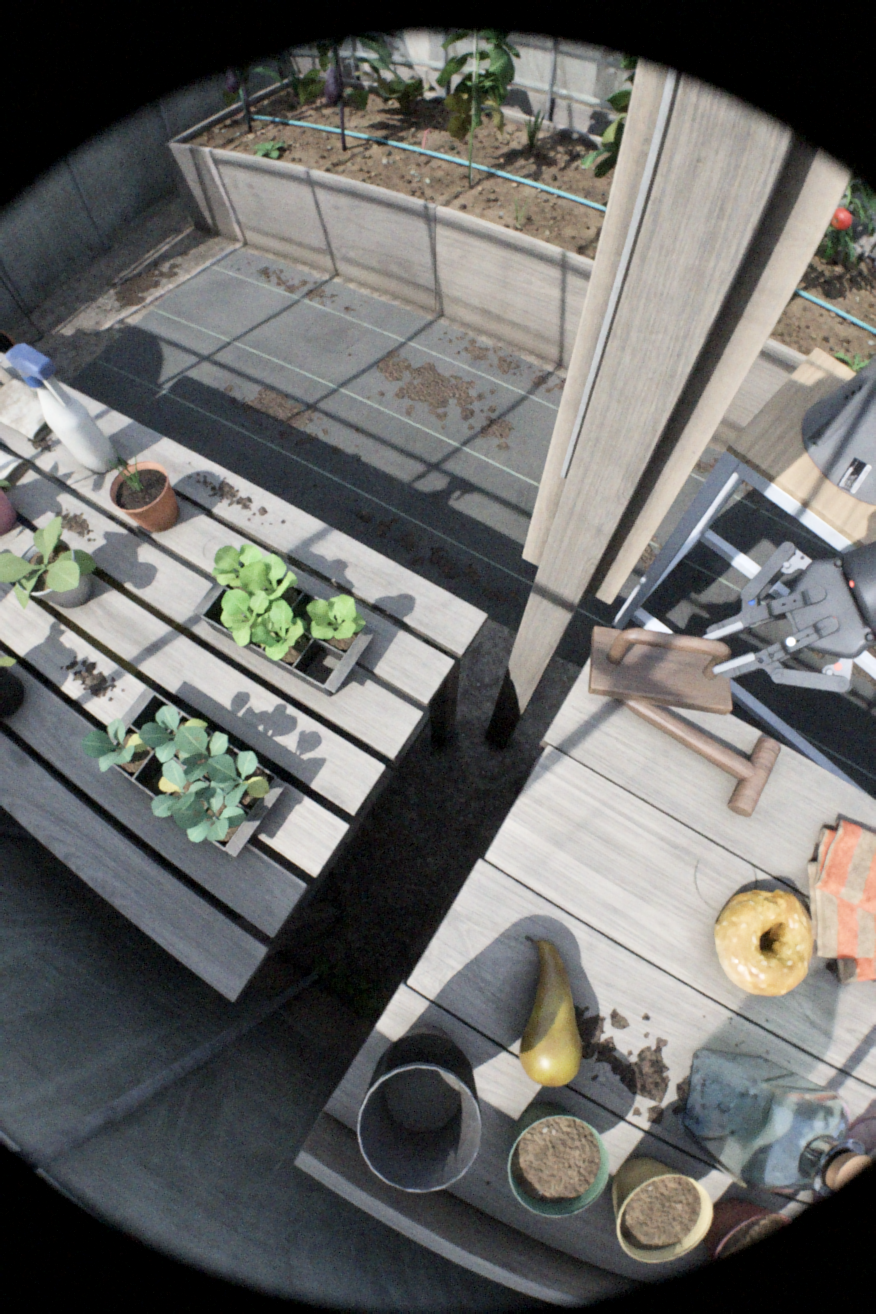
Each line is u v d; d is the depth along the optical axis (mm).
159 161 2198
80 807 691
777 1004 549
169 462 879
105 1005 730
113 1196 411
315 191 1801
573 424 498
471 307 1916
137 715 688
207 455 1775
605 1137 507
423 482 1740
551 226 1676
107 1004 736
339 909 1318
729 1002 550
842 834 587
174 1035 778
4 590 799
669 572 1512
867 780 1428
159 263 2149
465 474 1752
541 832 611
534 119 1909
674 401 378
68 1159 419
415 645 772
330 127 1932
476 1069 530
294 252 2103
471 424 1823
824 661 1547
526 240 1593
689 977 560
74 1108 498
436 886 1338
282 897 659
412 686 752
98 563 814
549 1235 473
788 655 455
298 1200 580
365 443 1792
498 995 555
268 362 1921
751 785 603
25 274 2009
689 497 1733
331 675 708
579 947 571
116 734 649
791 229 276
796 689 1517
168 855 673
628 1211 433
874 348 1523
